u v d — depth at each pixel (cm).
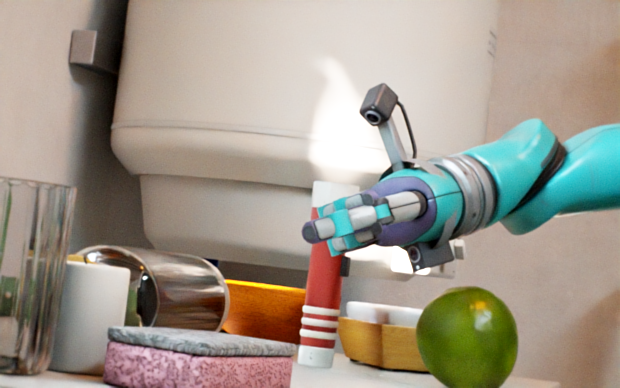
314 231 86.8
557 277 192.2
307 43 146.0
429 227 92.9
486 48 159.3
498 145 100.9
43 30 153.8
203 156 148.6
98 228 174.0
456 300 93.4
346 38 146.4
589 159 99.8
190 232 153.9
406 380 101.3
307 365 104.0
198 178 152.5
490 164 98.4
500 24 197.0
